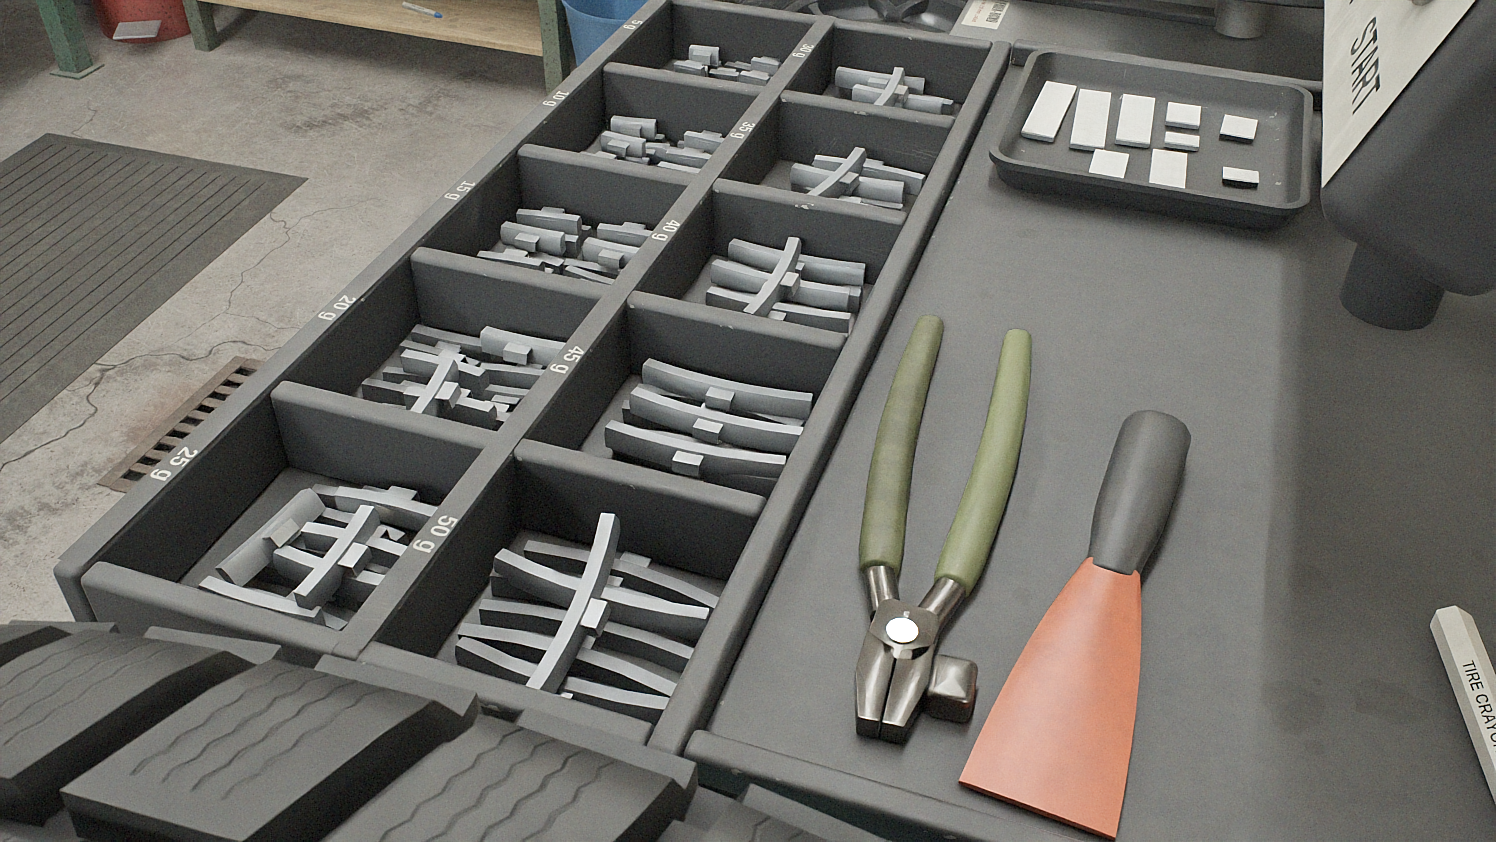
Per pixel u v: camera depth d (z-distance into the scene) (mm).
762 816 189
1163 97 799
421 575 477
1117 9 1324
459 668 444
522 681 486
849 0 2760
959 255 669
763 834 185
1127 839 408
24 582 1694
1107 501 501
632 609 499
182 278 2238
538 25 2759
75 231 2338
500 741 192
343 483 578
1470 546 509
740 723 440
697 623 495
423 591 481
